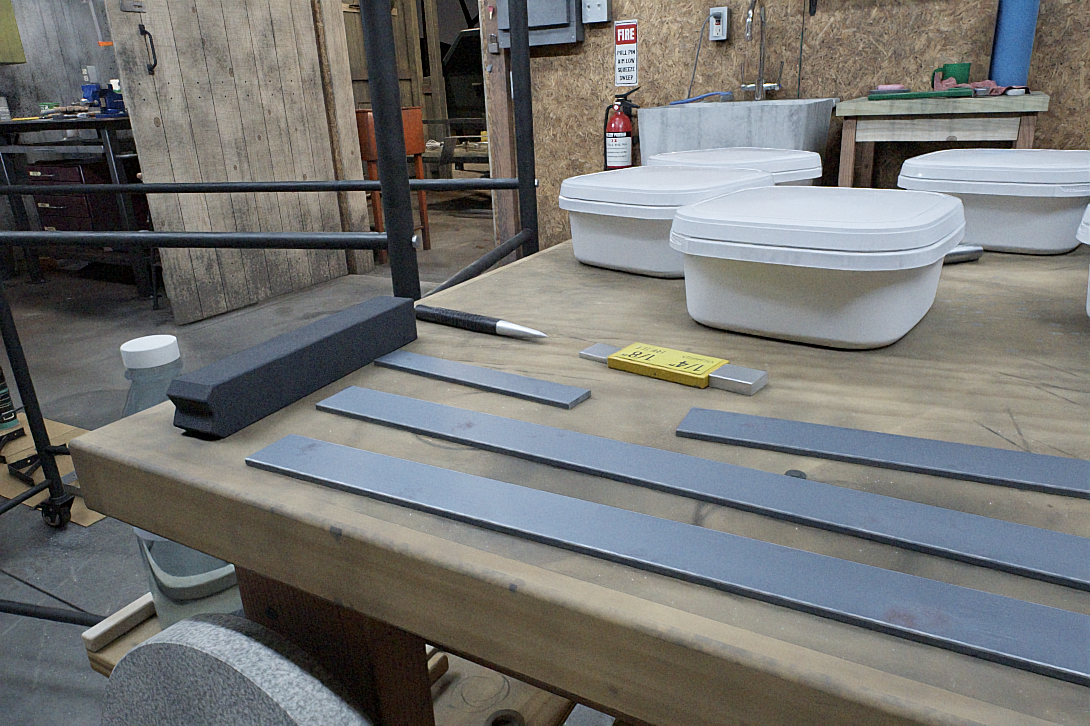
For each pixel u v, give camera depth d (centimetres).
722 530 24.5
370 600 26.1
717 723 20.2
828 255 37.4
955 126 214.6
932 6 252.6
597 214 58.1
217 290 349.5
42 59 480.5
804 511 24.8
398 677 36.2
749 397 34.7
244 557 29.3
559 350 42.1
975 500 25.6
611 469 28.1
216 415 32.4
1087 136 243.2
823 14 269.1
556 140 336.1
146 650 34.4
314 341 37.4
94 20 445.2
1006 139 209.6
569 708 78.0
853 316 38.7
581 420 33.1
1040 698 17.4
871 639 19.5
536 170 345.8
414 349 43.4
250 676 30.7
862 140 227.4
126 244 87.9
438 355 42.2
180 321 335.8
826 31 270.3
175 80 318.5
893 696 17.7
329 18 380.7
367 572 25.7
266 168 363.0
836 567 21.9
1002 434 30.1
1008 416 31.6
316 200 391.6
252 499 28.0
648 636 20.4
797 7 272.5
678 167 64.2
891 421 31.6
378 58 72.3
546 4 305.1
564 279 57.6
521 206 123.5
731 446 30.1
